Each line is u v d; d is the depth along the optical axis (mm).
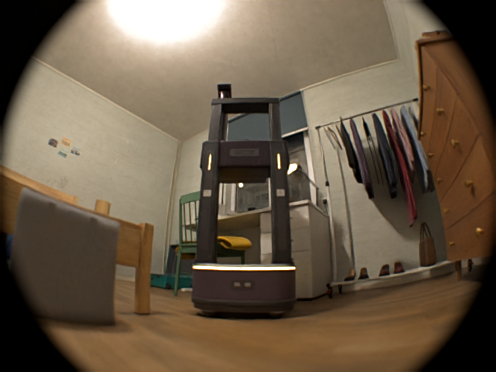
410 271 1121
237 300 862
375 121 1539
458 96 440
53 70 1927
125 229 807
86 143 2433
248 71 2550
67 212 460
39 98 1782
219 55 2305
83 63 2042
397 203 1722
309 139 2644
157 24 1800
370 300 1014
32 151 1714
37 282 324
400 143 1696
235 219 2036
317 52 2211
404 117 1499
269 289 878
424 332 315
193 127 3610
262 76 2626
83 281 449
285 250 978
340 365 292
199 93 2891
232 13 1775
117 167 2822
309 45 2129
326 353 373
